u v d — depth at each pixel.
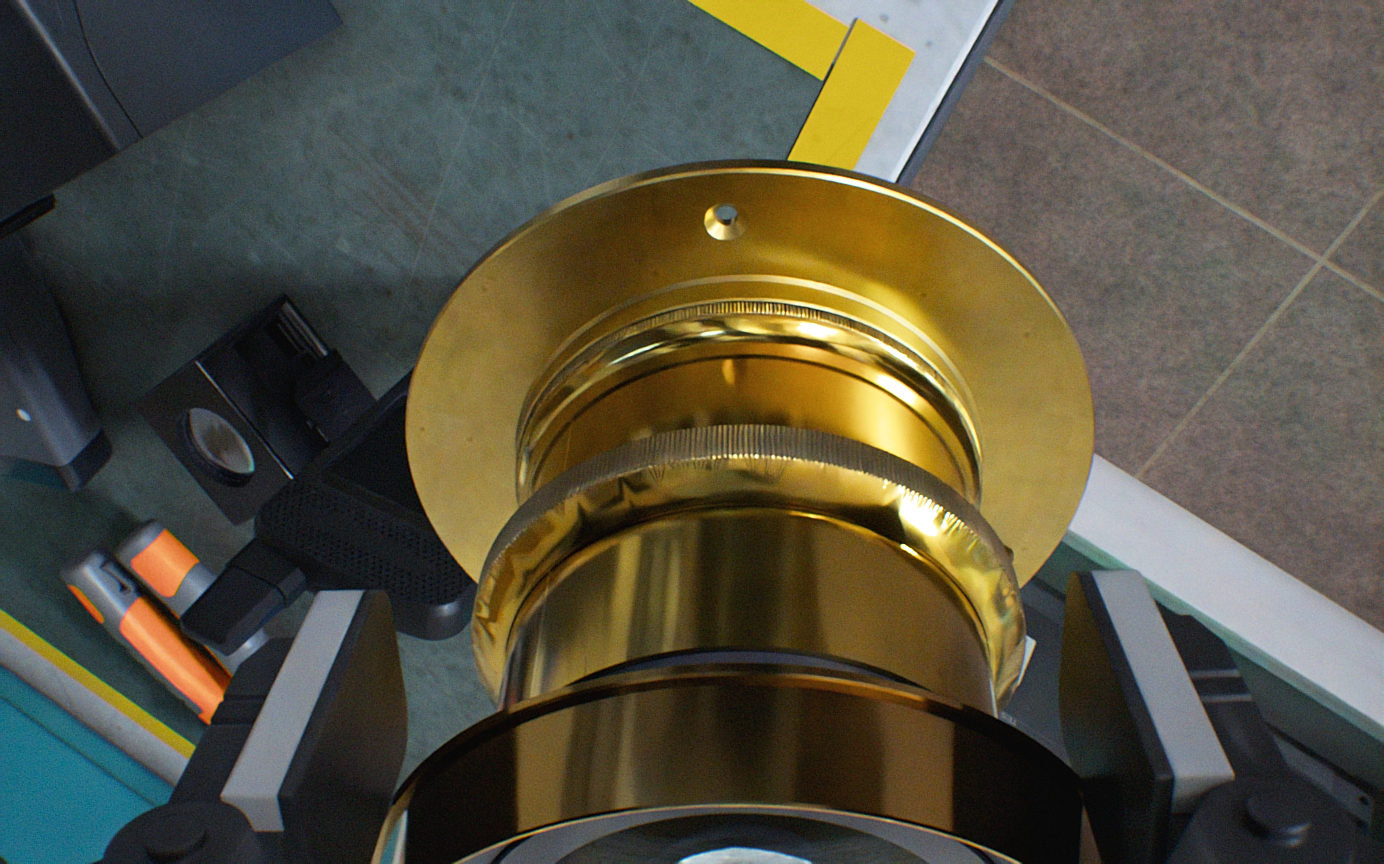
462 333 0.216
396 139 0.407
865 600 0.169
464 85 0.386
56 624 0.645
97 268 0.496
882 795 0.135
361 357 0.462
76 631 0.640
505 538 0.190
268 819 0.129
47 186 0.344
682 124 0.364
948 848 0.154
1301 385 1.256
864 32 0.330
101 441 0.537
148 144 0.451
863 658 0.162
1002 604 0.189
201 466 0.459
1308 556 1.344
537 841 0.155
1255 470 1.320
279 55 0.370
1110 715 0.141
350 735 0.146
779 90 0.347
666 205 0.201
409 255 0.429
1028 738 0.150
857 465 0.179
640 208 0.202
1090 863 0.148
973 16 0.317
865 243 0.204
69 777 0.647
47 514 0.597
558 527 0.183
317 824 0.134
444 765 0.153
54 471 0.527
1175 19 1.137
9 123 0.338
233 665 0.549
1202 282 1.245
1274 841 0.115
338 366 0.463
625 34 0.357
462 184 0.405
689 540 0.174
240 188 0.444
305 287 0.455
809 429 0.181
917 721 0.144
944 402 0.211
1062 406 0.221
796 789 0.134
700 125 0.362
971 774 0.142
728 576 0.169
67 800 0.639
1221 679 0.143
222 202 0.451
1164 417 1.332
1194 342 1.279
